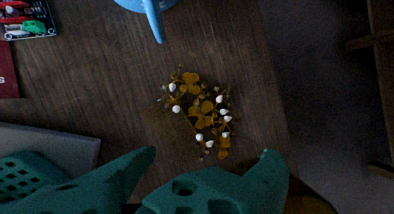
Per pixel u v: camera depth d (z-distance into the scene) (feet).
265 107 0.654
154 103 0.573
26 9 0.515
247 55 0.625
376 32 3.362
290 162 0.693
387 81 3.579
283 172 0.221
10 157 0.466
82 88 0.565
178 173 0.636
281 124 0.670
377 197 4.532
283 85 3.882
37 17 0.521
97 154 0.577
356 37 3.995
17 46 0.530
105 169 0.242
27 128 0.532
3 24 0.512
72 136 0.547
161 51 0.585
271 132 0.668
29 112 0.552
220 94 0.618
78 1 0.538
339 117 4.154
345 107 4.147
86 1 0.541
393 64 3.555
